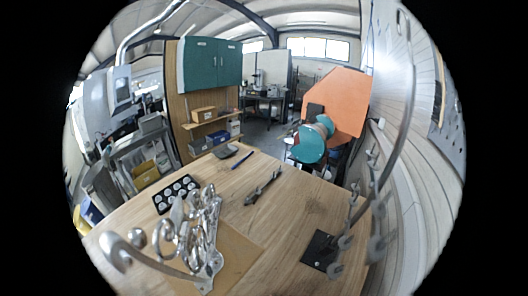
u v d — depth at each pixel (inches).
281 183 16.72
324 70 167.71
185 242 5.35
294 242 9.91
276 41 184.49
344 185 57.11
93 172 18.07
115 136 66.35
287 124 145.93
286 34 167.92
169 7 24.32
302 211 12.98
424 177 5.40
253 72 136.42
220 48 43.07
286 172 18.69
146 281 3.20
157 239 3.18
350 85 28.85
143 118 41.71
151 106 130.91
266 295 5.58
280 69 116.11
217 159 20.52
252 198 14.14
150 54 194.30
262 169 19.03
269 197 14.64
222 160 20.37
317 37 142.09
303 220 11.99
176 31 138.31
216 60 45.01
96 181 15.17
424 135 6.31
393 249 5.75
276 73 120.94
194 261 5.91
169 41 28.51
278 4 92.23
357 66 130.10
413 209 5.05
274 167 19.58
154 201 11.44
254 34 196.61
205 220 9.13
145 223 8.65
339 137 40.58
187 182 15.04
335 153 79.45
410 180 7.89
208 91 58.58
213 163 19.53
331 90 33.39
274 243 9.86
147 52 173.92
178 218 5.42
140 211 9.62
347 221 6.10
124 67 46.56
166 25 101.57
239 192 15.02
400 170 10.36
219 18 124.24
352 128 34.05
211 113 56.60
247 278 6.86
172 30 130.09
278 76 121.33
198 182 15.72
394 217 9.07
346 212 12.37
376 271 5.86
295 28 149.49
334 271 3.56
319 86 35.17
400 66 11.20
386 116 22.81
